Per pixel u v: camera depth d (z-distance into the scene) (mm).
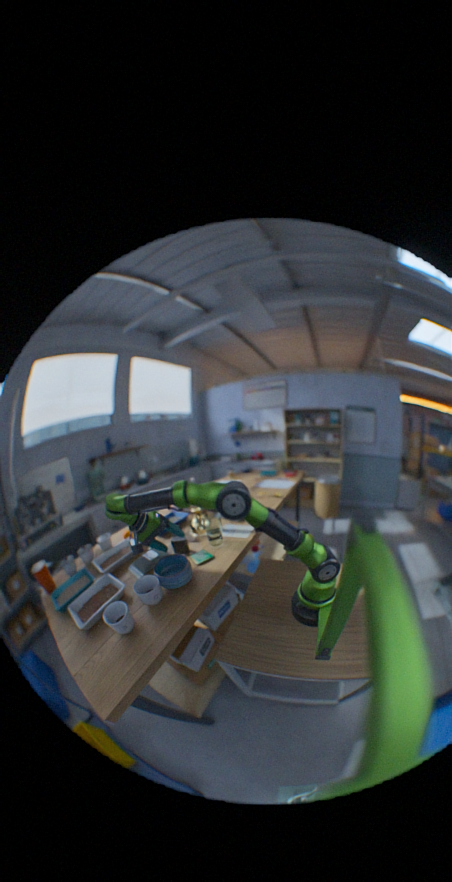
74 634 215
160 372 2340
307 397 2917
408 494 2977
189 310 1375
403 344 1967
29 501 622
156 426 2601
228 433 3409
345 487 3360
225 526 867
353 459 3105
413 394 4801
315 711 571
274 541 1896
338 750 250
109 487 1945
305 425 2843
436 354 1667
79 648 185
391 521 2714
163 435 2803
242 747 335
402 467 6238
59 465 1103
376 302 860
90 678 127
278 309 1709
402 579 1503
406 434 5650
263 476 1847
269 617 569
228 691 730
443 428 4892
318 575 470
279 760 240
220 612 826
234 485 369
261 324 1456
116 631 271
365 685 384
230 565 600
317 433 3126
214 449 3944
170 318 1444
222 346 3001
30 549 537
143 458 2479
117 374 1514
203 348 2905
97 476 1453
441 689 335
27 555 495
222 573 560
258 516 395
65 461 1184
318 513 2974
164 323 1522
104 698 101
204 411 3641
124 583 474
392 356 2717
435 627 863
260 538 1964
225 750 297
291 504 3514
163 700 560
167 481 2436
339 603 259
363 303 985
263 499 1206
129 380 1769
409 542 2086
